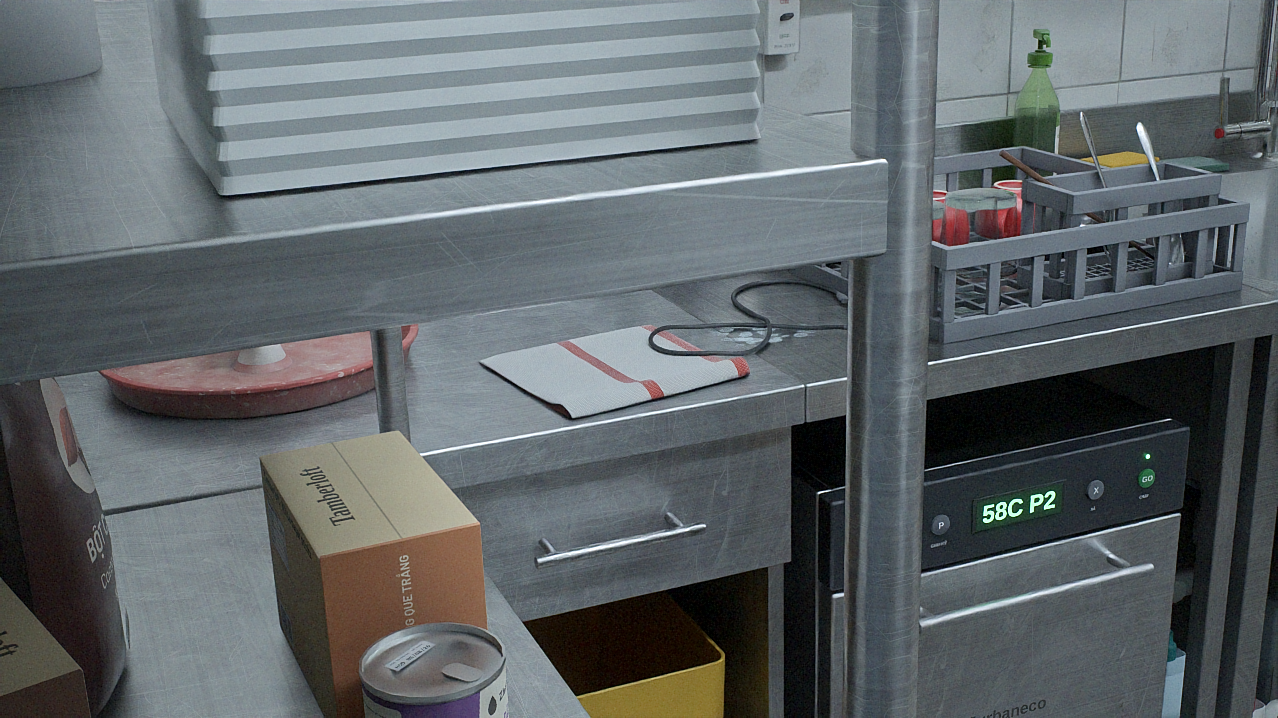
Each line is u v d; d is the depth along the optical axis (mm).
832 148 452
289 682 900
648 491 1423
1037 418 1707
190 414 1387
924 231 447
